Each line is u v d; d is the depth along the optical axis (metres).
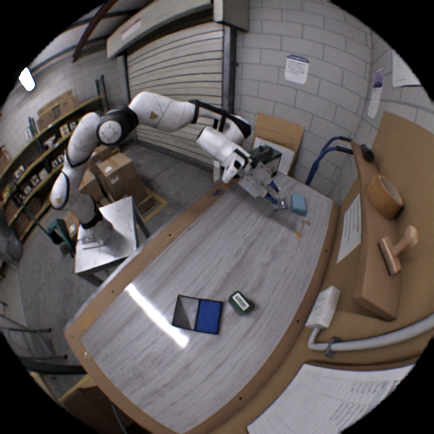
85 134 0.307
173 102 0.375
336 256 0.491
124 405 0.167
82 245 0.611
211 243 0.599
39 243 1.447
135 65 1.611
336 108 0.878
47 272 1.191
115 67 1.796
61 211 1.906
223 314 0.439
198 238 0.612
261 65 0.989
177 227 0.645
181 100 1.770
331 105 0.892
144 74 1.700
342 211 0.656
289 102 1.142
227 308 0.451
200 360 0.341
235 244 0.597
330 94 0.821
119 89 2.330
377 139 0.361
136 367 0.296
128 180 1.504
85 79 1.436
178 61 1.304
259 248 0.586
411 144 0.122
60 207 0.353
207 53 1.080
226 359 0.344
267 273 0.524
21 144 0.884
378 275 0.130
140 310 0.429
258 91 1.239
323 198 0.771
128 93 2.158
